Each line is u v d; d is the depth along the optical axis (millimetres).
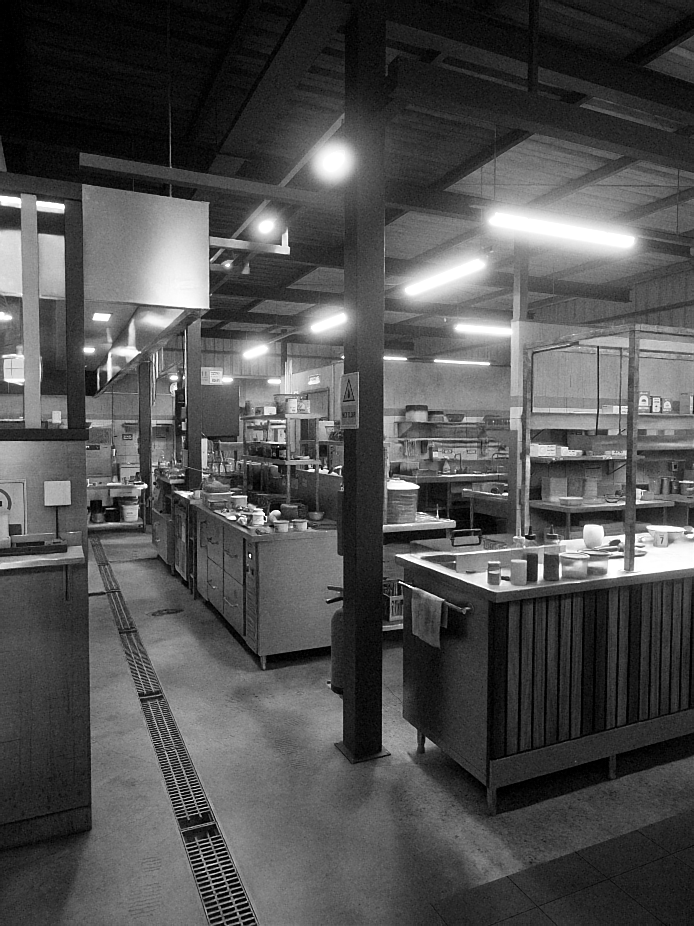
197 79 3763
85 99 3951
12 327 5481
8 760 2220
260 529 3897
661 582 2694
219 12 3125
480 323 7314
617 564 2789
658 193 5480
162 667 3969
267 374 13628
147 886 2061
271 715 3303
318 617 4038
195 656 4164
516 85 3777
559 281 8307
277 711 3350
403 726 3183
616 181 5220
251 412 12710
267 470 5702
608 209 5942
